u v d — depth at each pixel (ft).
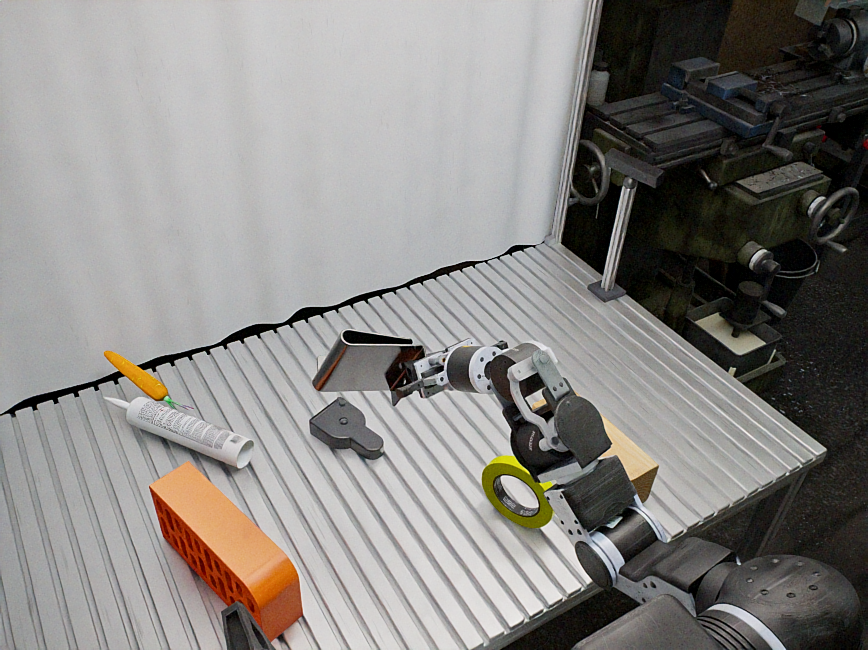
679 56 7.204
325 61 4.346
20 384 4.517
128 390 4.671
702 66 6.451
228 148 4.394
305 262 5.134
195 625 3.528
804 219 7.006
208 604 3.652
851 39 6.848
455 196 5.454
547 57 5.172
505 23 4.817
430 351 5.078
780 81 7.000
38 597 3.612
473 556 3.859
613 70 7.310
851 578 6.771
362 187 4.985
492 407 4.672
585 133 6.508
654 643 1.859
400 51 4.557
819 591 2.027
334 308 6.443
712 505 4.183
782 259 9.609
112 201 4.192
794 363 8.950
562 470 2.769
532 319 5.378
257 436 4.461
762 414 4.743
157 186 4.259
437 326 5.253
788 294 9.099
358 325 5.230
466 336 5.182
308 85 4.399
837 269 10.487
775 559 2.194
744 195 6.572
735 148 6.255
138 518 3.964
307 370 4.865
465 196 5.505
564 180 5.765
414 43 4.585
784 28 10.221
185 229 4.468
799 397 8.512
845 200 9.899
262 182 4.563
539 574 3.795
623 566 2.681
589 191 8.117
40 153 3.844
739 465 4.400
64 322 4.412
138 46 3.807
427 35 4.600
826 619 1.971
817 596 2.011
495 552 3.882
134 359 4.814
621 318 5.439
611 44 7.237
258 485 4.201
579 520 2.703
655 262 8.888
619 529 2.743
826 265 10.553
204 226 4.538
